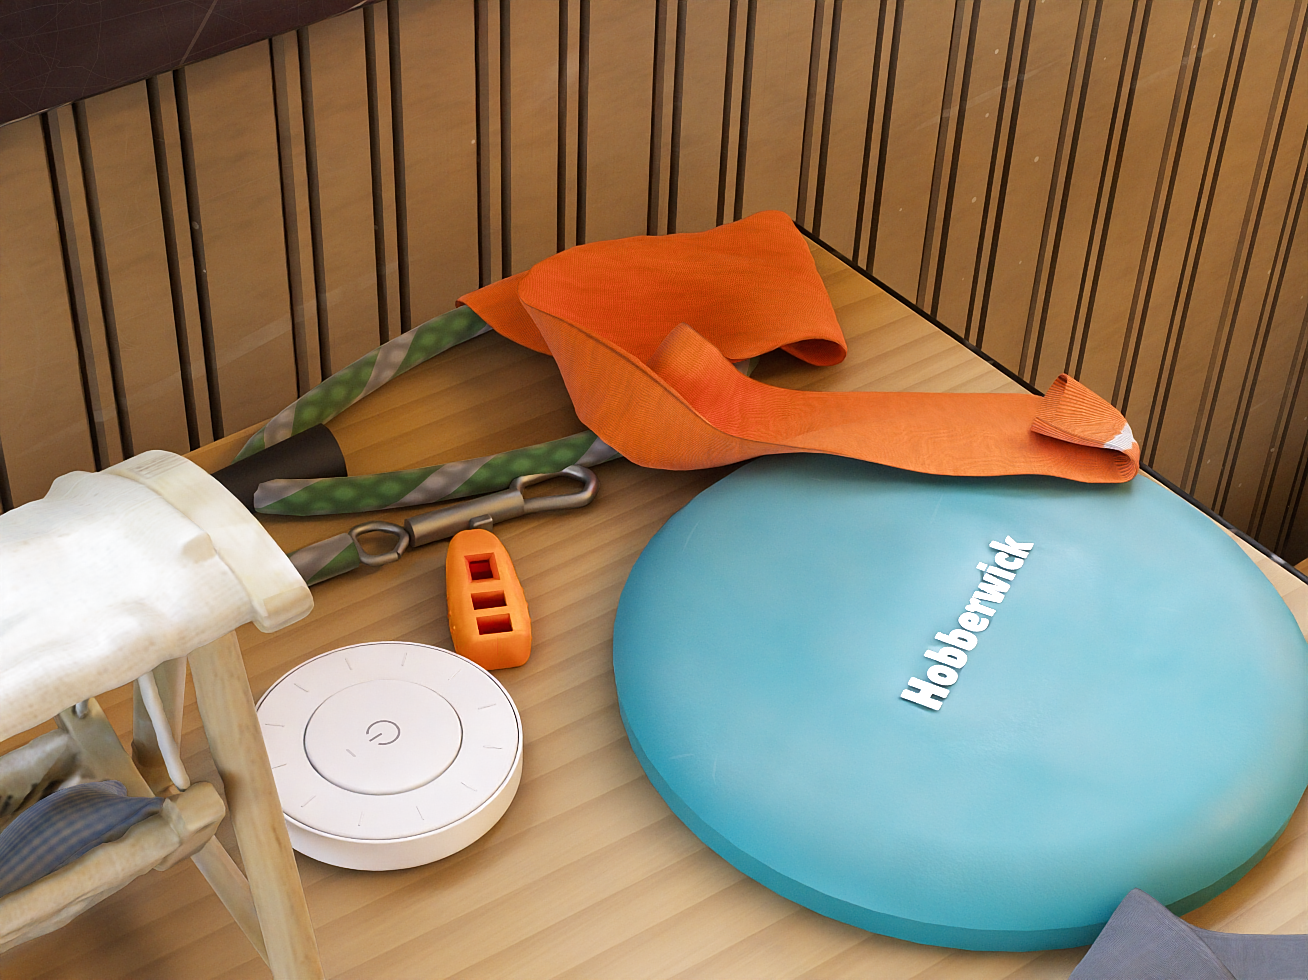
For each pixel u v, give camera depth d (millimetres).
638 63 888
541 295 816
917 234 1064
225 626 481
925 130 1026
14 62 692
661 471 769
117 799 558
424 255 871
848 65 969
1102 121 1111
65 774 597
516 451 756
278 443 750
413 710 659
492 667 694
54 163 747
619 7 866
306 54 786
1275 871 645
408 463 768
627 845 645
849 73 972
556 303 818
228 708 538
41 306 771
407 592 720
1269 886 641
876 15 963
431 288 883
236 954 612
